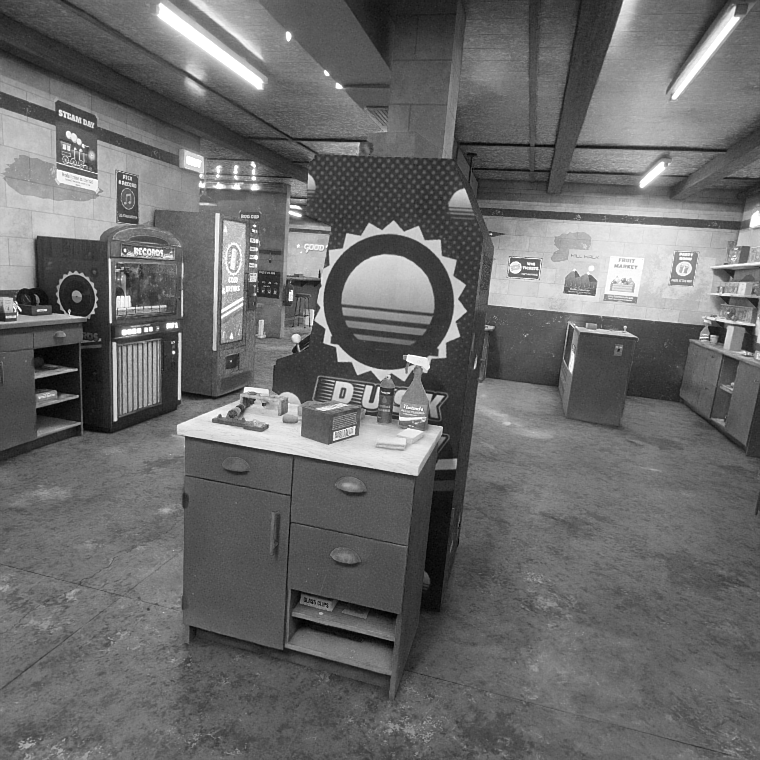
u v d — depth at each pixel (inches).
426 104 108.13
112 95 173.89
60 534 107.18
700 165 226.09
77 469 138.83
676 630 93.11
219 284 207.12
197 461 73.33
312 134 229.11
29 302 151.81
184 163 220.28
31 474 133.56
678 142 194.80
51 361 161.55
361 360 88.37
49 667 73.43
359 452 67.21
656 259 283.55
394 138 90.96
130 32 137.44
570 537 124.25
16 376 138.69
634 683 79.68
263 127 224.17
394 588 68.97
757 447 200.07
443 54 105.76
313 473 69.14
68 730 64.16
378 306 86.11
